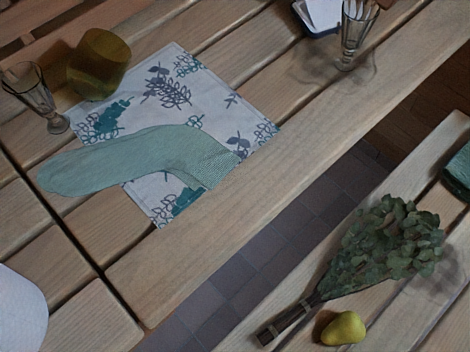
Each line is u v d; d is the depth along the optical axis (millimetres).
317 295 938
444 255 1003
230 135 618
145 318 494
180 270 521
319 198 1615
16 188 583
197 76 676
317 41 710
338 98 649
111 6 700
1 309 398
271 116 635
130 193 574
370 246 973
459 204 1068
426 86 1268
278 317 941
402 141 1499
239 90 661
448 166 1064
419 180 1104
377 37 713
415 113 1369
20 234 549
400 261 953
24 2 620
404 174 1114
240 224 549
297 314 919
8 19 616
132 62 696
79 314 497
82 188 577
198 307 1423
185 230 547
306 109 640
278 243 1529
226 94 656
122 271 522
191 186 575
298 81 668
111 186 579
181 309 1421
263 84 666
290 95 654
